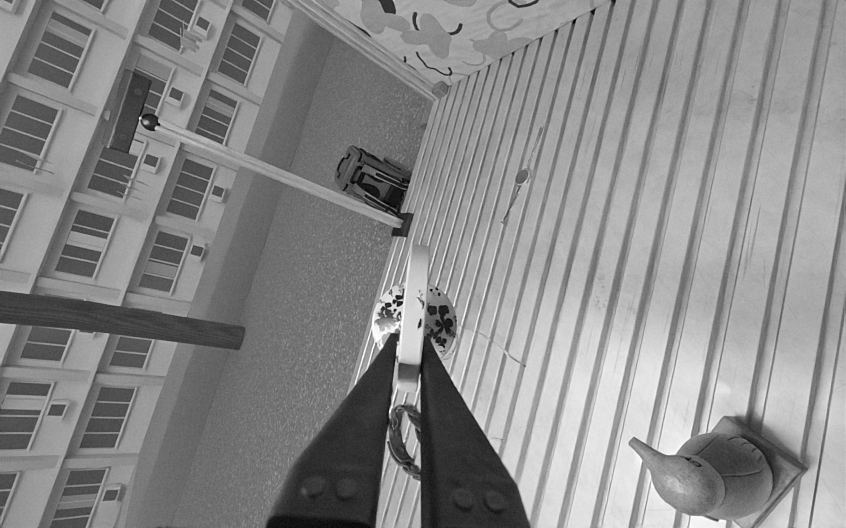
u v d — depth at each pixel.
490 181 0.652
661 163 0.408
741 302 0.317
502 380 0.497
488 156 0.667
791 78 0.335
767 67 0.358
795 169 0.320
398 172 2.550
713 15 0.409
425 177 0.834
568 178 0.512
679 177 0.388
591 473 0.374
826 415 0.262
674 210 0.383
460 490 0.074
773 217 0.316
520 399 0.466
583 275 0.445
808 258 0.291
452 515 0.069
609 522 0.349
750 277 0.317
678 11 0.452
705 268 0.346
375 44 0.783
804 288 0.288
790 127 0.325
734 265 0.338
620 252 0.417
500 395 0.493
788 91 0.334
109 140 0.537
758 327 0.304
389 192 2.565
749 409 0.295
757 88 0.354
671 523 0.312
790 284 0.295
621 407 0.377
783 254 0.313
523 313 0.501
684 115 0.409
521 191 0.573
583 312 0.441
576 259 0.459
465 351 0.570
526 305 0.501
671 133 0.409
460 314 0.604
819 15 0.332
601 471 0.367
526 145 0.602
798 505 0.267
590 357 0.409
